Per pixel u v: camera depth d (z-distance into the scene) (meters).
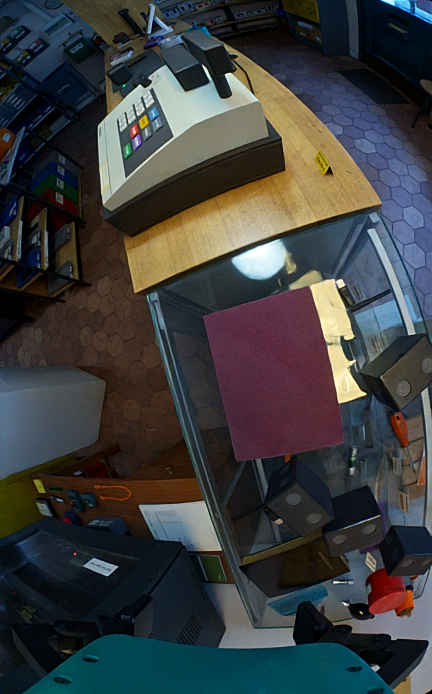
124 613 0.068
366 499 0.305
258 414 0.415
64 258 1.733
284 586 0.347
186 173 0.371
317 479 0.362
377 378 0.272
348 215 0.380
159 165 0.345
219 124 0.283
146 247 0.508
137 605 0.080
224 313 0.440
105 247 1.766
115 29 0.595
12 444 1.007
